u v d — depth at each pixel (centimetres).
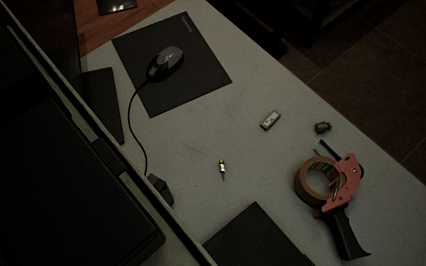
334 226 66.6
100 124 19.7
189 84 85.5
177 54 85.7
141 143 78.8
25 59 16.6
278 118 81.4
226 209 71.9
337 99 167.3
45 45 53.1
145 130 80.3
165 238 17.5
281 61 177.8
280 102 83.4
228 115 81.9
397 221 70.5
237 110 82.5
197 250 17.6
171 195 67.8
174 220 17.3
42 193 14.8
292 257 65.3
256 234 67.0
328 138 79.0
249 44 91.4
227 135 79.6
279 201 72.6
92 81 85.3
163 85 85.5
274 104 83.1
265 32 186.6
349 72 174.4
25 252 13.8
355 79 172.5
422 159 153.1
